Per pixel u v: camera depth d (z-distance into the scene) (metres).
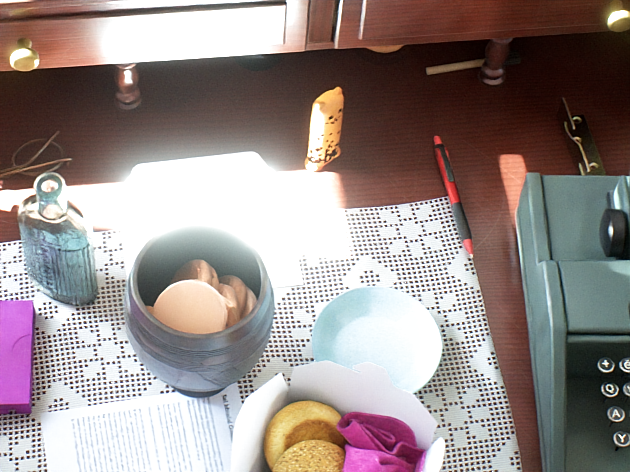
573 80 1.624
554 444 1.318
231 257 1.372
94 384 1.419
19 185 1.553
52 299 1.473
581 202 1.442
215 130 1.592
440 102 1.609
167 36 1.485
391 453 1.298
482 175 1.553
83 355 1.437
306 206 1.534
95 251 1.505
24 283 1.484
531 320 1.416
